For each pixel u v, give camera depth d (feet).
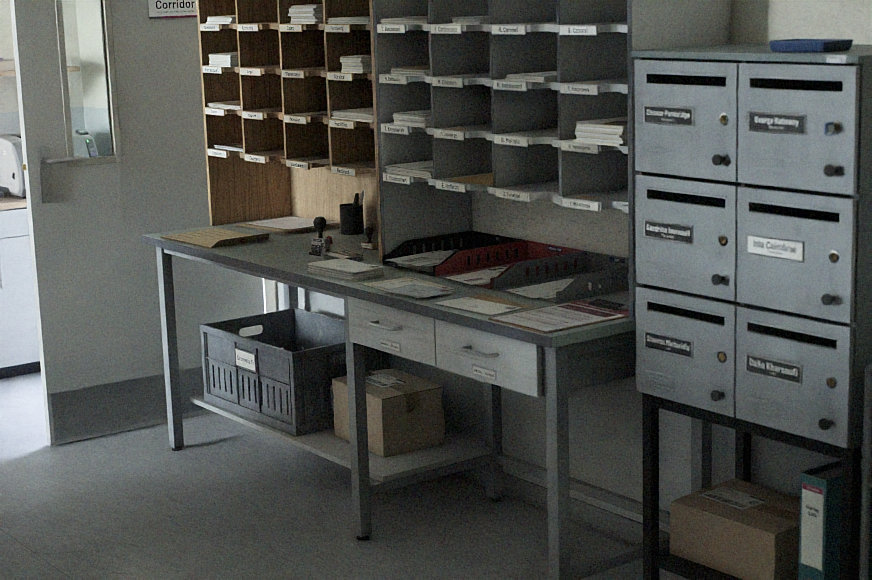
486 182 13.631
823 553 11.099
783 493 12.482
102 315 18.174
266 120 17.066
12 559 14.502
